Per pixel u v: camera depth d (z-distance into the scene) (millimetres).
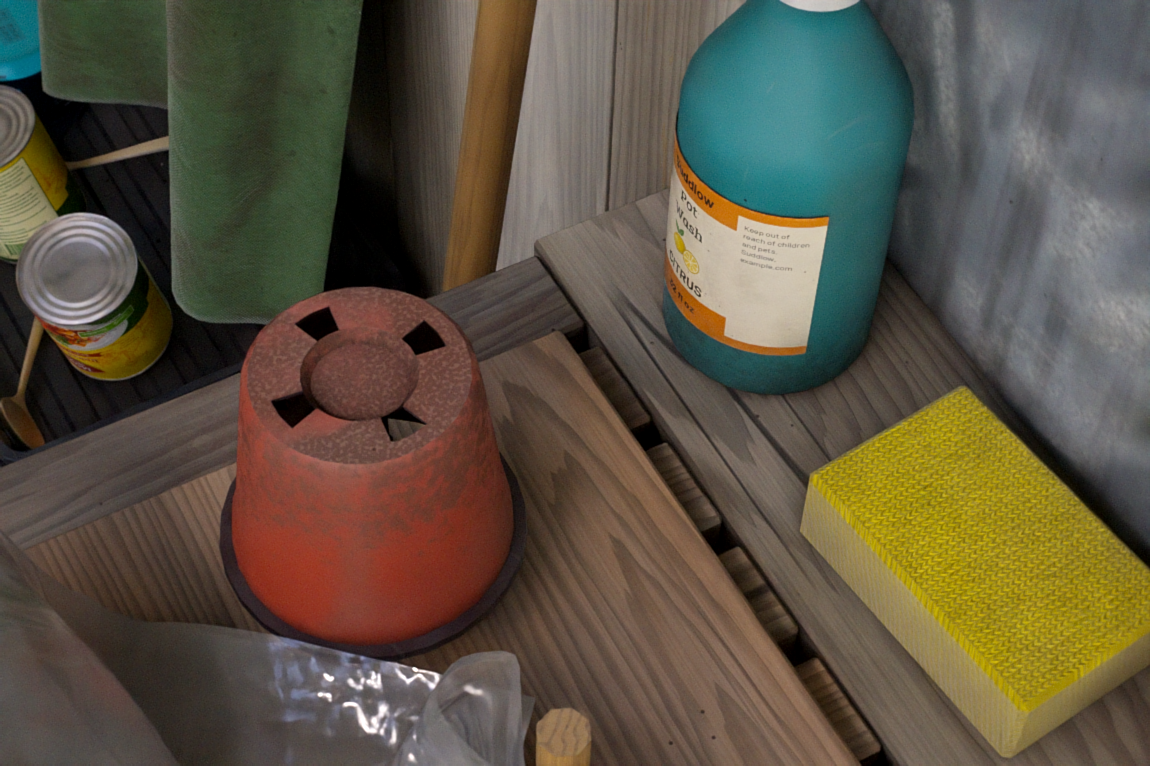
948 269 701
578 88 1048
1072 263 632
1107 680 623
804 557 662
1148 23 555
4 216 1396
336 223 1417
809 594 654
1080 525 633
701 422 694
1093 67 585
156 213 1477
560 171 1117
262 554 584
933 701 632
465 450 558
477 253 964
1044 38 601
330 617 584
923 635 626
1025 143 630
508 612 631
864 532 631
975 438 652
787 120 607
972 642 608
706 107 621
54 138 1518
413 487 550
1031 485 642
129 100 1407
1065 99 603
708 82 621
